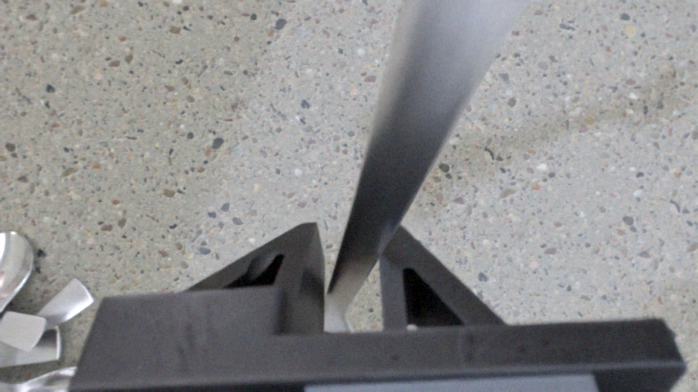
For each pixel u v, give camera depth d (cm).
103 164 39.1
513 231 37.8
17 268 38.3
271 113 38.9
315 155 38.6
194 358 7.7
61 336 38.4
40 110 39.5
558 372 7.1
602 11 38.6
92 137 39.3
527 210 37.8
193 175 38.8
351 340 7.7
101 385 7.6
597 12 38.6
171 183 38.8
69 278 38.6
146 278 38.4
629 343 7.2
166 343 8.0
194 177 38.8
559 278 37.5
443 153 38.3
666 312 37.1
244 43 39.3
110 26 39.8
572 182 37.9
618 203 37.7
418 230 38.0
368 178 10.6
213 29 39.5
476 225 37.9
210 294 8.5
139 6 39.8
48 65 39.7
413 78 9.2
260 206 38.5
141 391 7.7
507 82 38.5
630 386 7.4
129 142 39.1
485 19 8.5
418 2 8.5
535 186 37.9
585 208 37.7
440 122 9.6
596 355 7.1
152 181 38.9
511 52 38.6
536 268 37.5
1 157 39.4
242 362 7.6
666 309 37.1
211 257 38.4
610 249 37.5
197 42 39.5
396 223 11.2
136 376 7.7
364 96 38.8
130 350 8.0
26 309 38.6
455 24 8.6
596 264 37.4
